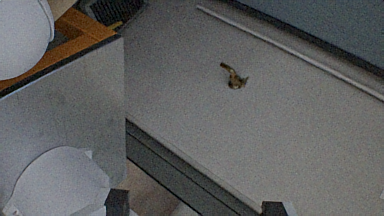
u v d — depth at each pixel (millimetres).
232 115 1345
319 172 1186
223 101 1381
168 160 1470
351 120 1258
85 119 547
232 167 1245
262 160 1240
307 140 1249
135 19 1676
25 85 404
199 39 1552
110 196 149
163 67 1508
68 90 474
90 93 521
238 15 1587
